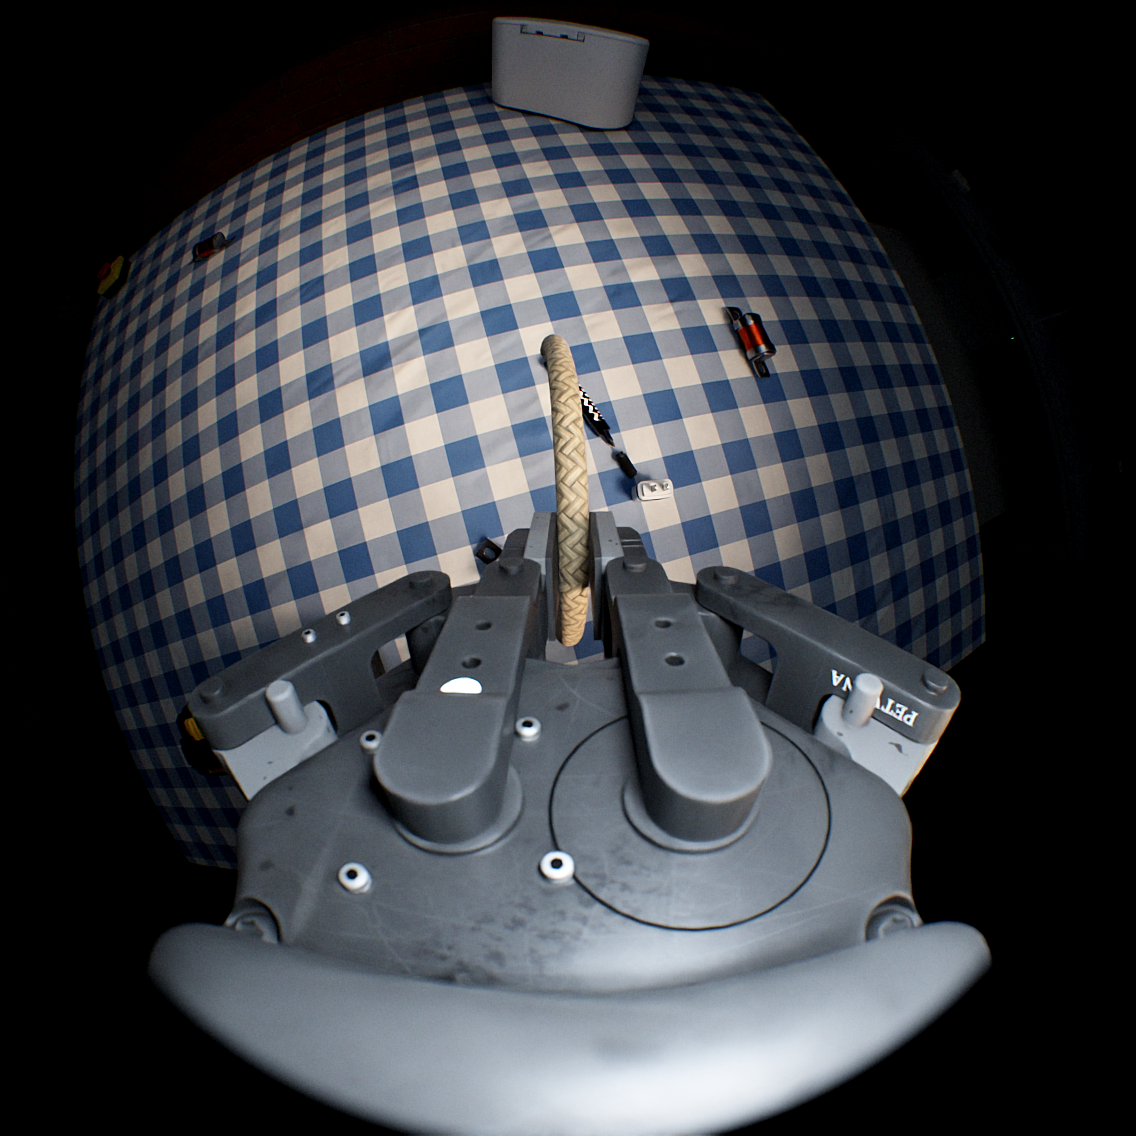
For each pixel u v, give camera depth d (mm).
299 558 479
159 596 464
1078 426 476
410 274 465
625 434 495
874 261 502
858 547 523
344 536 481
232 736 53
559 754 50
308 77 274
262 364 458
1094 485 493
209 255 430
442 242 464
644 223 478
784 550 515
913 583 534
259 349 456
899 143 461
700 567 509
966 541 540
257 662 63
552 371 131
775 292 495
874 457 518
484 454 486
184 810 483
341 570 483
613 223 476
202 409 454
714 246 486
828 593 523
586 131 460
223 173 418
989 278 720
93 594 450
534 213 469
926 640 542
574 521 124
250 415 462
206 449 459
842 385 509
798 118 592
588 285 481
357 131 429
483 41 339
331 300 459
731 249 488
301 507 475
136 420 442
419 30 255
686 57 417
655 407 495
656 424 496
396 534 485
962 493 535
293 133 426
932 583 537
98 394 425
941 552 536
